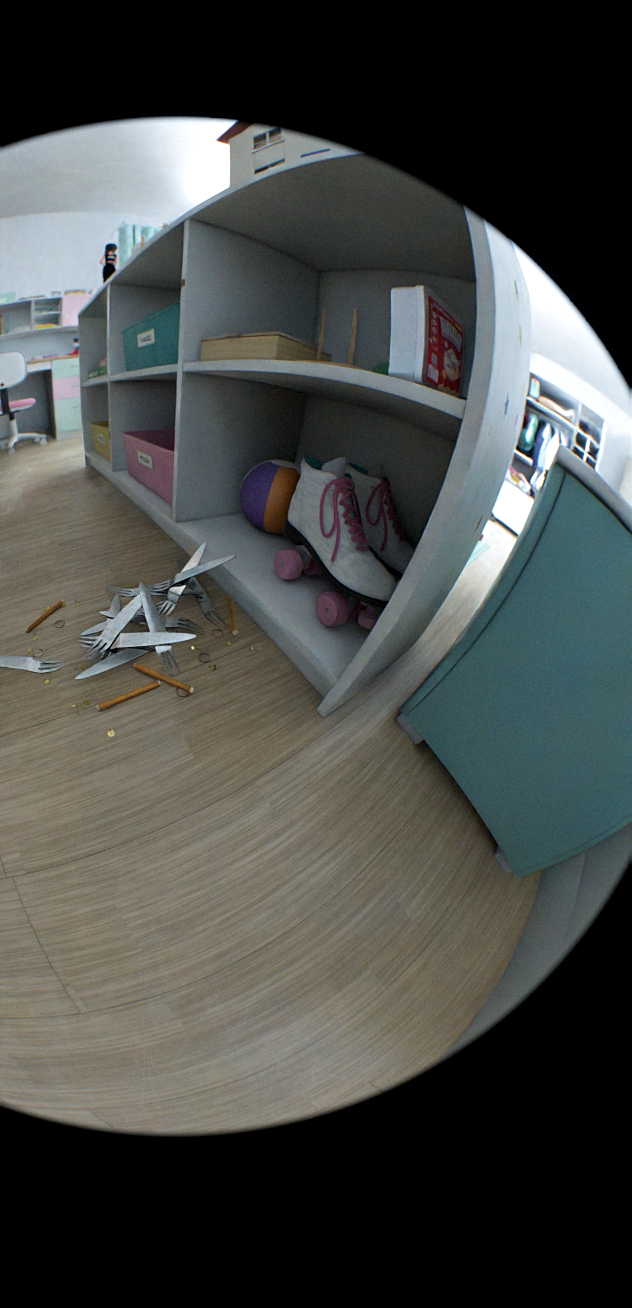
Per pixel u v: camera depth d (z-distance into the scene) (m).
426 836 0.245
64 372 1.655
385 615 0.264
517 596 0.172
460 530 0.209
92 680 0.437
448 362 0.118
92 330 0.840
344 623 0.433
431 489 0.382
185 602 0.573
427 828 0.253
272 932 0.194
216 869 0.256
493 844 0.191
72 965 0.157
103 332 0.866
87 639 0.496
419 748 0.347
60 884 0.231
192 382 0.436
